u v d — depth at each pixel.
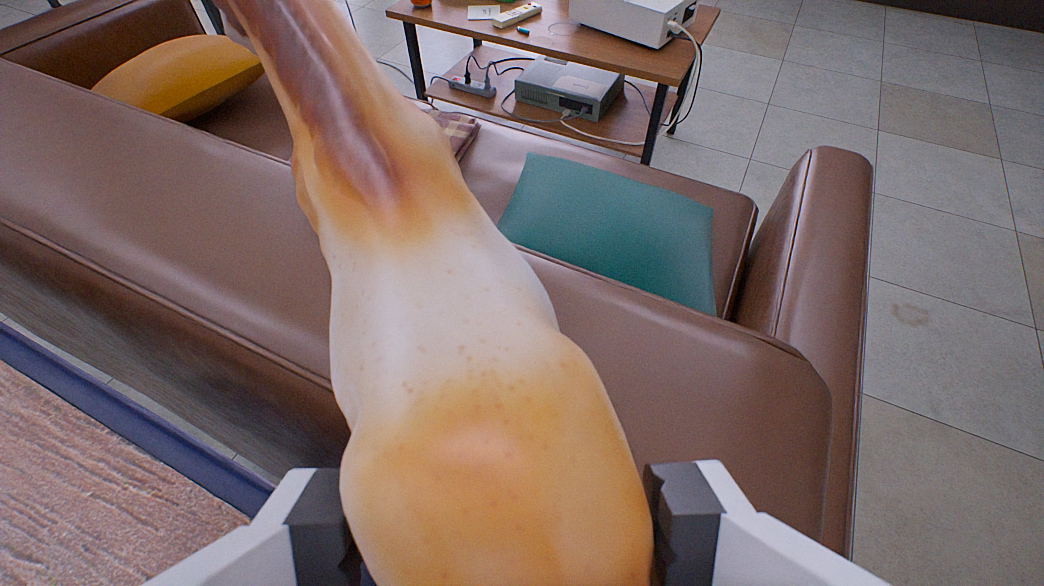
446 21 1.397
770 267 0.662
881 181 1.625
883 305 1.298
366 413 0.079
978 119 1.866
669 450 0.256
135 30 1.127
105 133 0.428
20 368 0.291
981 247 1.437
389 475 0.072
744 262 0.833
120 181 0.388
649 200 0.746
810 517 0.247
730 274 0.800
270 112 1.069
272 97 1.095
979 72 2.095
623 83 1.685
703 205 0.865
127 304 0.347
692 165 1.668
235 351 0.318
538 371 0.080
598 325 0.305
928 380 1.158
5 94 0.466
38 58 0.995
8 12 2.365
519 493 0.072
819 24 2.377
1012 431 1.081
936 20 2.420
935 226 1.491
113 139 0.423
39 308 0.572
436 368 0.080
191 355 0.349
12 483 0.248
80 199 0.374
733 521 0.079
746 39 2.268
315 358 0.295
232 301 0.316
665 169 1.653
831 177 0.717
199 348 0.331
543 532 0.072
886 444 1.059
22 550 0.229
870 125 1.832
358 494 0.074
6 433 0.264
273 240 0.349
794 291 0.587
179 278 0.329
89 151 0.412
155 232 0.352
